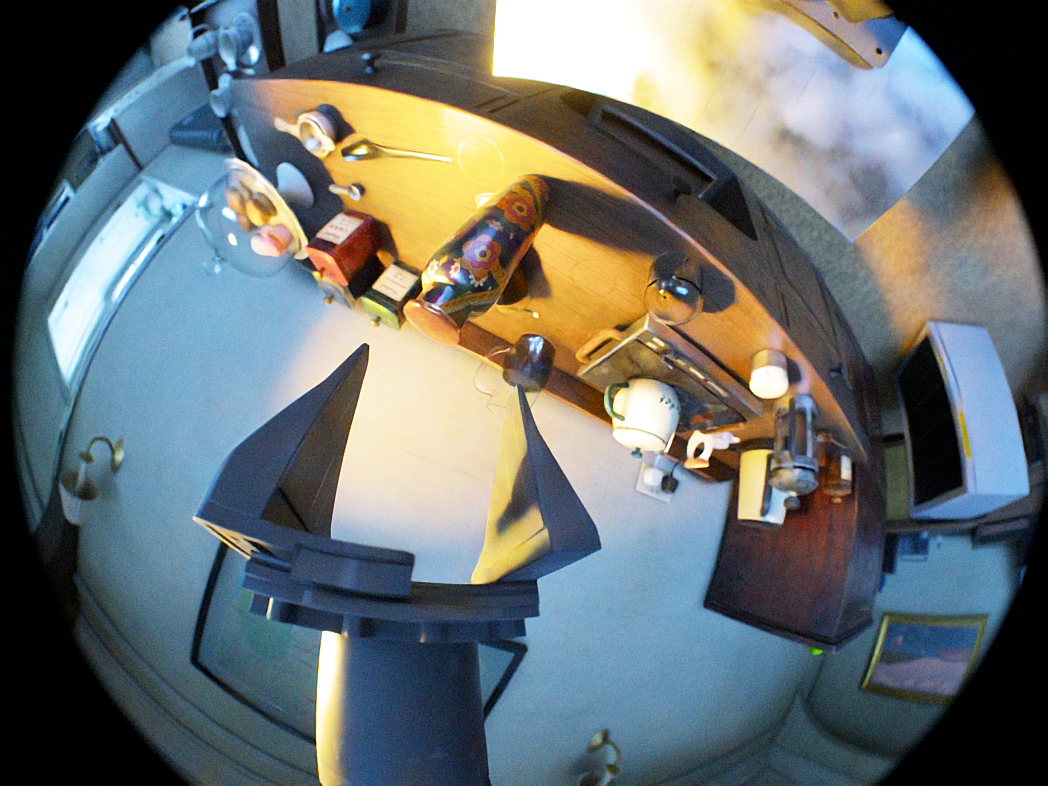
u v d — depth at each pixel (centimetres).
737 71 9.0
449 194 32.8
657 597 64.8
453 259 19.9
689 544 72.8
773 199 65.2
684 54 9.7
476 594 6.1
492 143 24.3
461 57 32.3
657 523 71.1
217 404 42.1
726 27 6.3
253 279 51.3
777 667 72.6
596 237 31.8
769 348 33.7
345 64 21.6
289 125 20.5
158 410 33.6
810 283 55.2
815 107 7.7
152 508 27.0
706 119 13.6
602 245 32.6
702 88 11.5
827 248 65.7
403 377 60.0
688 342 40.0
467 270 20.1
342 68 21.0
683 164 64.3
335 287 46.8
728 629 69.3
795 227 68.3
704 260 27.8
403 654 5.0
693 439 64.3
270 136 25.0
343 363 8.7
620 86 14.0
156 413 33.1
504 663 47.4
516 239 23.6
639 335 39.4
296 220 32.9
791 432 33.2
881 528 54.5
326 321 56.7
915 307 50.7
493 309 56.2
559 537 7.7
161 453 32.0
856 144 7.6
